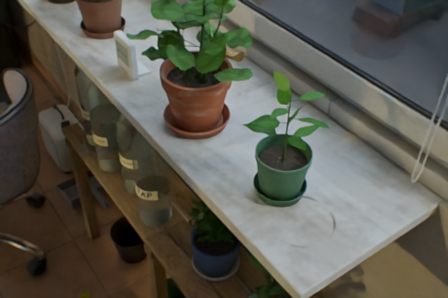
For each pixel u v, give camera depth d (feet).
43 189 7.144
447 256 2.881
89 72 3.697
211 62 2.797
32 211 6.842
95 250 6.388
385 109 2.991
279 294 3.451
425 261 3.040
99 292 5.946
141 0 4.529
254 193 2.817
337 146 3.121
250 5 3.714
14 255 6.309
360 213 2.723
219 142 3.128
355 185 2.877
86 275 6.114
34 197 6.761
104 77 3.626
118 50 3.581
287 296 3.397
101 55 3.841
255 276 4.186
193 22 2.859
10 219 6.732
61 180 7.281
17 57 9.271
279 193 2.686
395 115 2.945
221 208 2.731
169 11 2.767
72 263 6.238
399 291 3.341
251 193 2.816
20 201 6.970
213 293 4.061
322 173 2.944
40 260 6.023
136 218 4.620
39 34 8.477
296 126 3.258
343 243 2.572
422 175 2.876
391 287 3.393
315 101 3.399
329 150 3.093
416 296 3.222
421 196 2.824
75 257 6.304
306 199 2.791
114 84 3.564
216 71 3.136
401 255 3.194
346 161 3.023
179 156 3.028
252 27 3.755
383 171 2.966
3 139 4.527
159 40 2.929
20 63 9.384
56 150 7.062
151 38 4.042
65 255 6.323
